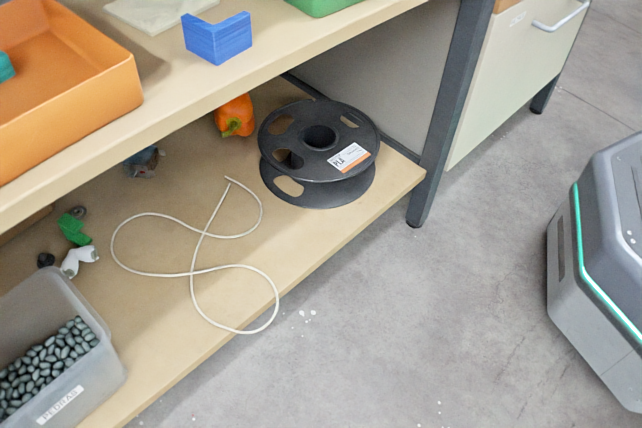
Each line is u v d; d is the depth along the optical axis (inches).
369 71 33.43
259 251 27.86
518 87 35.06
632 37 61.15
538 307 33.43
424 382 29.67
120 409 21.60
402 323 32.27
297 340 31.15
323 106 32.54
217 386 28.89
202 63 14.60
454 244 36.71
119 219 28.82
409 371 30.11
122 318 24.65
